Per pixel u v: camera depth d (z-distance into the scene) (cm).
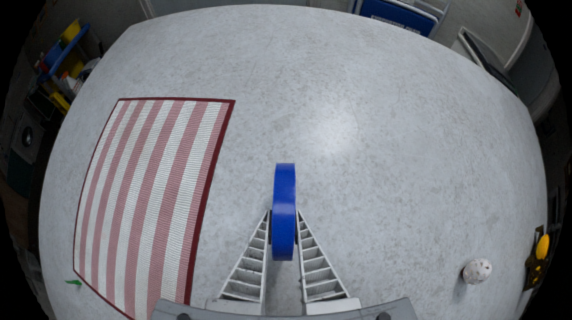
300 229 15.3
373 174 25.6
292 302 19.3
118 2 63.3
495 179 24.8
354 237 22.4
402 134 28.2
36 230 78.8
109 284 17.5
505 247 18.7
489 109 32.5
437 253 20.7
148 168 25.2
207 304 7.9
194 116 28.7
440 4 51.7
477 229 21.4
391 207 23.7
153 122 28.4
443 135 28.4
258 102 30.1
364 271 20.6
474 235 21.0
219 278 20.2
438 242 21.4
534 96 55.5
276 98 30.4
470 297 16.4
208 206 23.8
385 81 32.7
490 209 22.5
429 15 51.4
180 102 29.9
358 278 20.3
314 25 39.7
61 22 46.4
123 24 82.0
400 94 31.6
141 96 31.5
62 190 23.0
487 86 36.7
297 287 20.0
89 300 15.1
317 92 31.0
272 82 31.8
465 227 21.8
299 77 32.3
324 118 29.0
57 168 25.0
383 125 28.7
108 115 30.0
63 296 12.3
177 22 43.1
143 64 35.7
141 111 29.4
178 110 29.2
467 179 25.0
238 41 36.9
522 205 21.6
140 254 20.2
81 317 11.9
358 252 21.6
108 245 20.1
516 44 34.6
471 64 40.3
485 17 40.0
